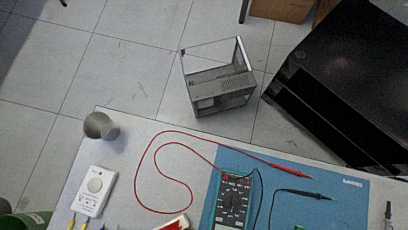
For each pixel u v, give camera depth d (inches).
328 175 24.36
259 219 23.25
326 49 38.03
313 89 45.08
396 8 47.42
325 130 51.44
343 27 39.09
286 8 59.21
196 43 62.30
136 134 25.54
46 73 59.99
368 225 23.21
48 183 52.97
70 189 24.04
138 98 58.27
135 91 58.75
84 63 60.74
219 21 64.07
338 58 37.61
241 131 56.14
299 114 52.38
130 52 61.59
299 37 62.81
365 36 38.64
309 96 44.71
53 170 53.71
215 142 25.12
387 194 23.97
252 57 61.25
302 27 63.61
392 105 35.56
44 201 51.97
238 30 63.34
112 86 59.10
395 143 42.39
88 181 23.22
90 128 23.52
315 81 45.51
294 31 63.29
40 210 51.50
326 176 24.34
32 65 60.56
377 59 37.56
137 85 59.17
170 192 23.98
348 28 39.04
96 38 62.66
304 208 23.52
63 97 58.31
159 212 23.35
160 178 24.34
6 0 65.59
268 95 53.54
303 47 38.12
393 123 34.84
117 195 23.89
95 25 63.70
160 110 57.48
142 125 25.80
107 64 60.68
